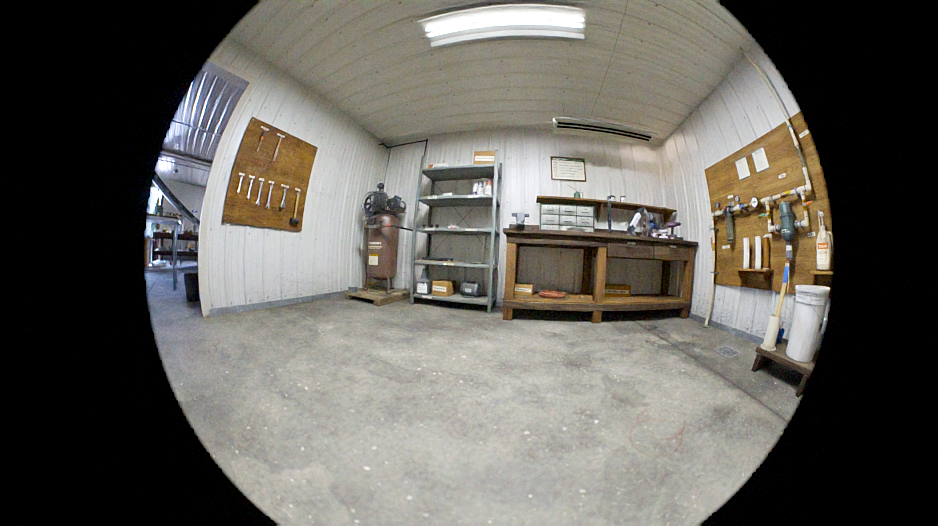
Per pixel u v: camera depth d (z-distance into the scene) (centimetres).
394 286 297.5
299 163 154.2
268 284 132.8
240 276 99.1
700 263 162.5
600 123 185.7
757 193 68.1
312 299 191.0
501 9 79.3
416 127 267.2
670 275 224.4
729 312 106.8
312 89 134.7
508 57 138.0
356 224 269.3
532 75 161.2
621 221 244.9
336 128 195.0
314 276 197.6
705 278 152.3
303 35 56.3
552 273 260.3
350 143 229.0
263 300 124.8
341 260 243.8
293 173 149.5
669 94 125.4
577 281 254.7
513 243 206.6
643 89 136.1
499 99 207.3
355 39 90.6
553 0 65.5
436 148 290.6
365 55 114.6
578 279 254.5
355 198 260.9
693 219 175.7
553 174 259.0
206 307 55.5
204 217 54.6
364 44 100.5
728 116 76.6
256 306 114.2
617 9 55.5
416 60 137.9
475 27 97.2
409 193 295.3
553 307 197.9
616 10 56.8
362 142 251.9
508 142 272.4
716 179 122.3
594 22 78.0
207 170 151.0
